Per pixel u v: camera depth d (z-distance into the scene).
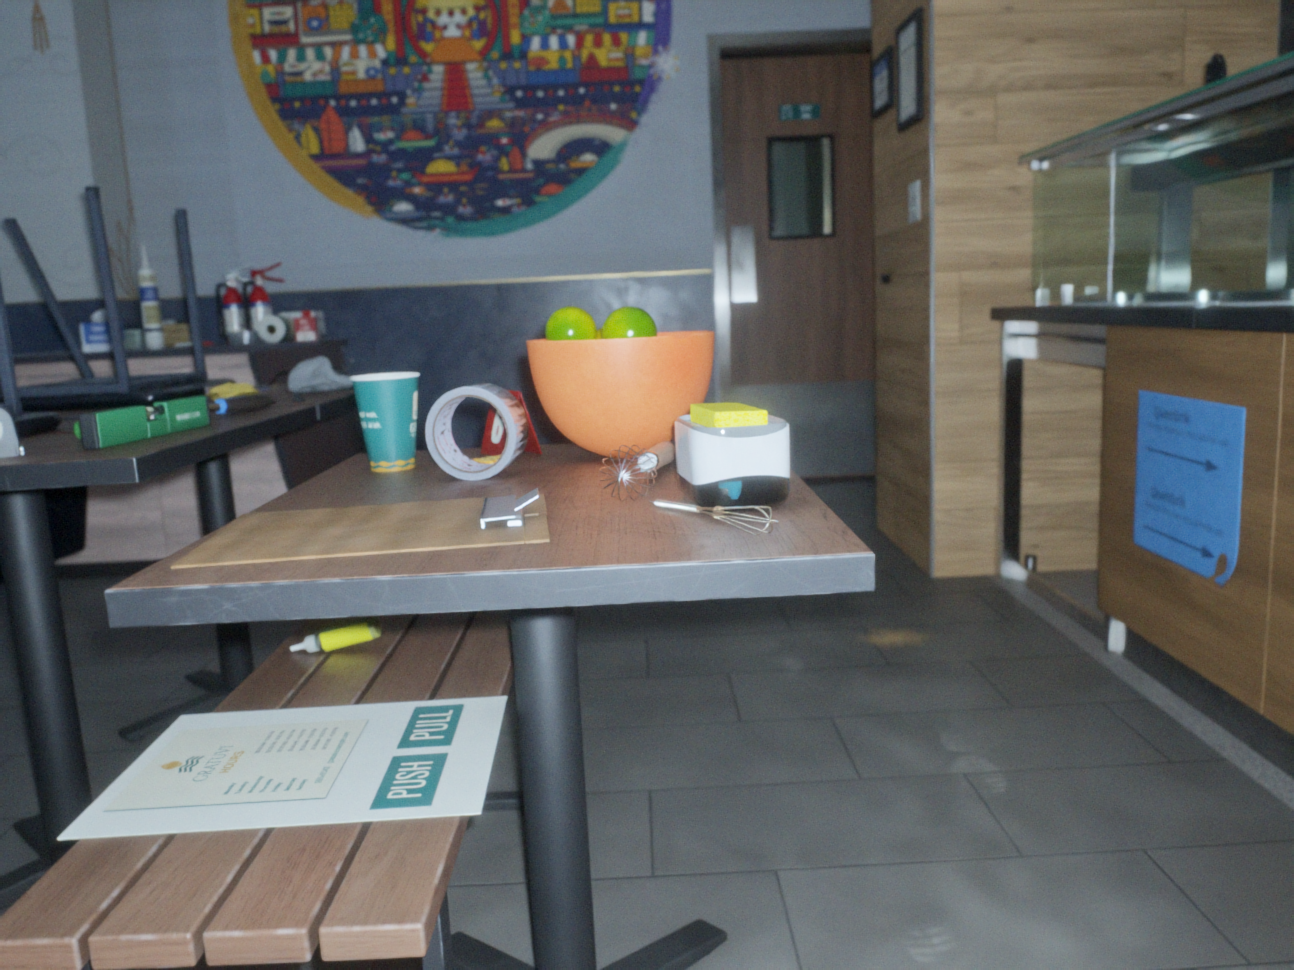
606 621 3.060
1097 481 3.314
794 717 2.292
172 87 4.718
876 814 1.845
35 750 1.670
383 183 4.806
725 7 4.694
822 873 1.664
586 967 1.259
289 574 0.828
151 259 4.850
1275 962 1.385
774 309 5.074
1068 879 1.610
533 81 4.737
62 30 4.340
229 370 3.749
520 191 4.821
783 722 2.268
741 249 5.021
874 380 5.140
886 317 3.796
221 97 4.729
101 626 3.245
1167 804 1.826
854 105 4.913
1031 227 3.173
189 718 1.246
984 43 3.077
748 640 2.828
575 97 4.752
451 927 1.563
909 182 3.394
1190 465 2.131
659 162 4.808
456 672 1.371
